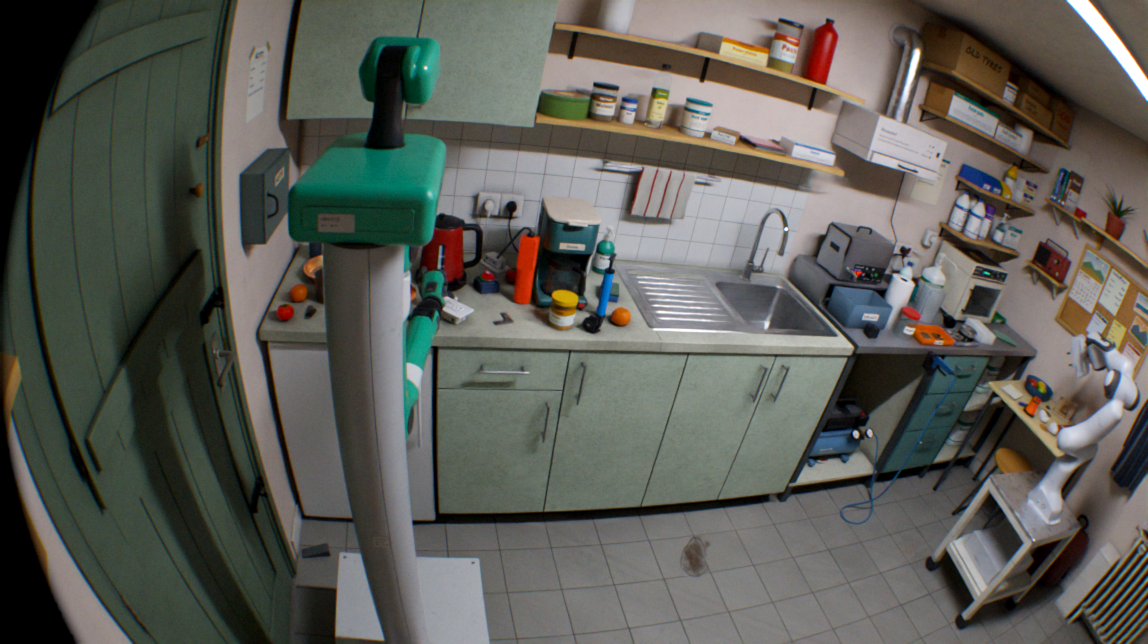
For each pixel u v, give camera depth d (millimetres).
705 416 2127
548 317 1849
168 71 583
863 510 2687
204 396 1035
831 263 2419
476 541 2087
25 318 267
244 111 1085
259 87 1152
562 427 1962
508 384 1803
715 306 2191
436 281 1570
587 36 1838
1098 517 2152
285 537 1609
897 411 2713
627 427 2046
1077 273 2417
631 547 2242
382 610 1074
